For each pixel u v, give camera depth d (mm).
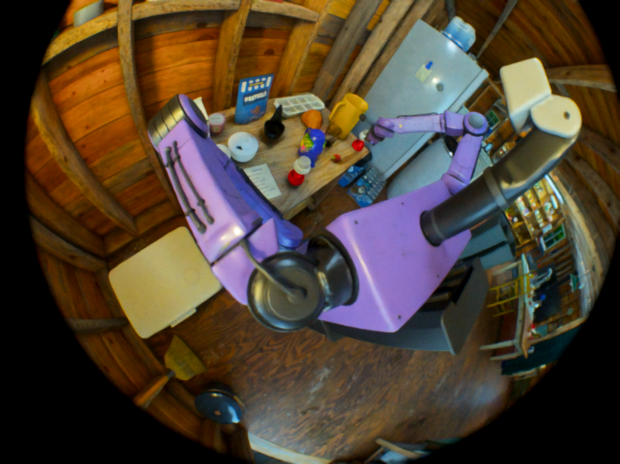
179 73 557
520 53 897
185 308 509
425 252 236
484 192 178
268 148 744
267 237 188
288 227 402
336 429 368
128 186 648
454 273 261
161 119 193
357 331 302
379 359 929
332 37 1060
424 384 762
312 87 1392
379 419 462
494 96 2760
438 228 237
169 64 487
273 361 726
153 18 292
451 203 227
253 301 146
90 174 354
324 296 180
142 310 370
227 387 440
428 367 913
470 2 939
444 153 1448
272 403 477
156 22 313
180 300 519
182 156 191
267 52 837
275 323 142
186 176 180
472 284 212
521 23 522
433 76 1277
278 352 784
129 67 277
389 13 1087
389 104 1654
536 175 118
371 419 465
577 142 594
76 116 206
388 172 1955
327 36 1025
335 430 359
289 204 640
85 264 291
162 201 986
